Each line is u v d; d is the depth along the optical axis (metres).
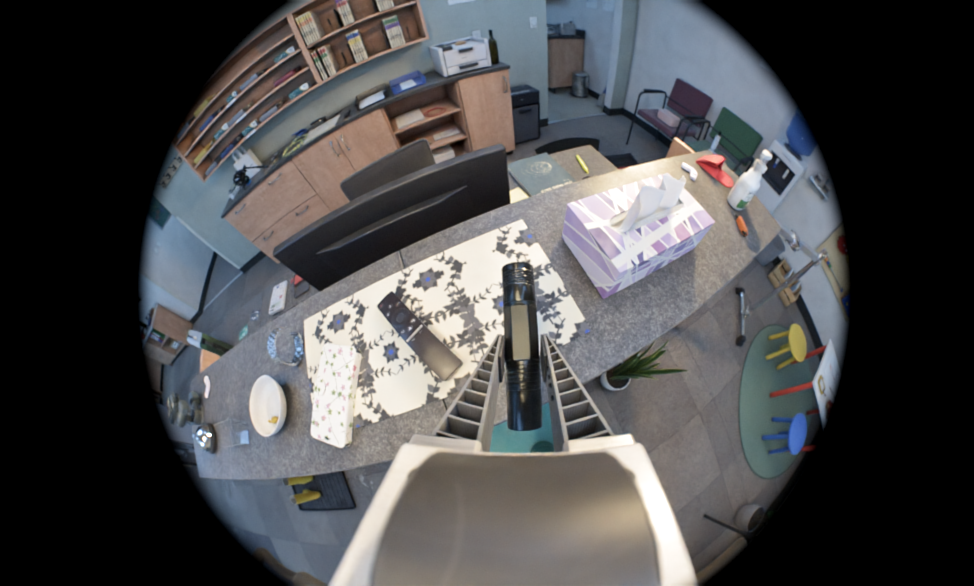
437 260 0.392
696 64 1.116
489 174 0.435
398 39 0.985
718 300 1.321
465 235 0.410
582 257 0.346
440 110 1.597
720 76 0.981
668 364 1.217
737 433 0.918
